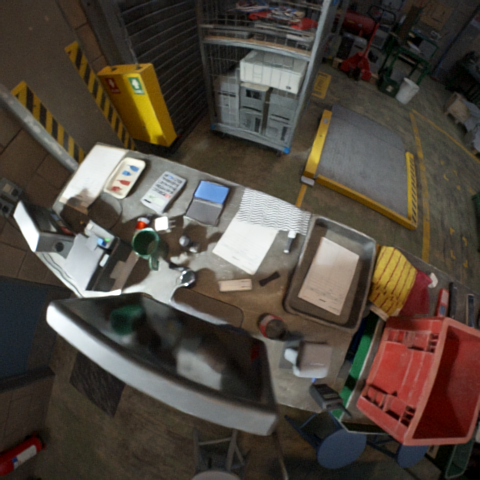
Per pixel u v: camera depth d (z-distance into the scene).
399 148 1.728
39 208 0.479
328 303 0.533
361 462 0.837
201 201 0.628
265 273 0.568
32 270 0.749
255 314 0.532
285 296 0.549
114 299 0.323
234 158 1.611
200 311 0.517
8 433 0.472
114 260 0.499
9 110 0.336
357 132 1.743
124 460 0.809
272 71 0.989
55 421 0.832
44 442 0.661
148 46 0.788
